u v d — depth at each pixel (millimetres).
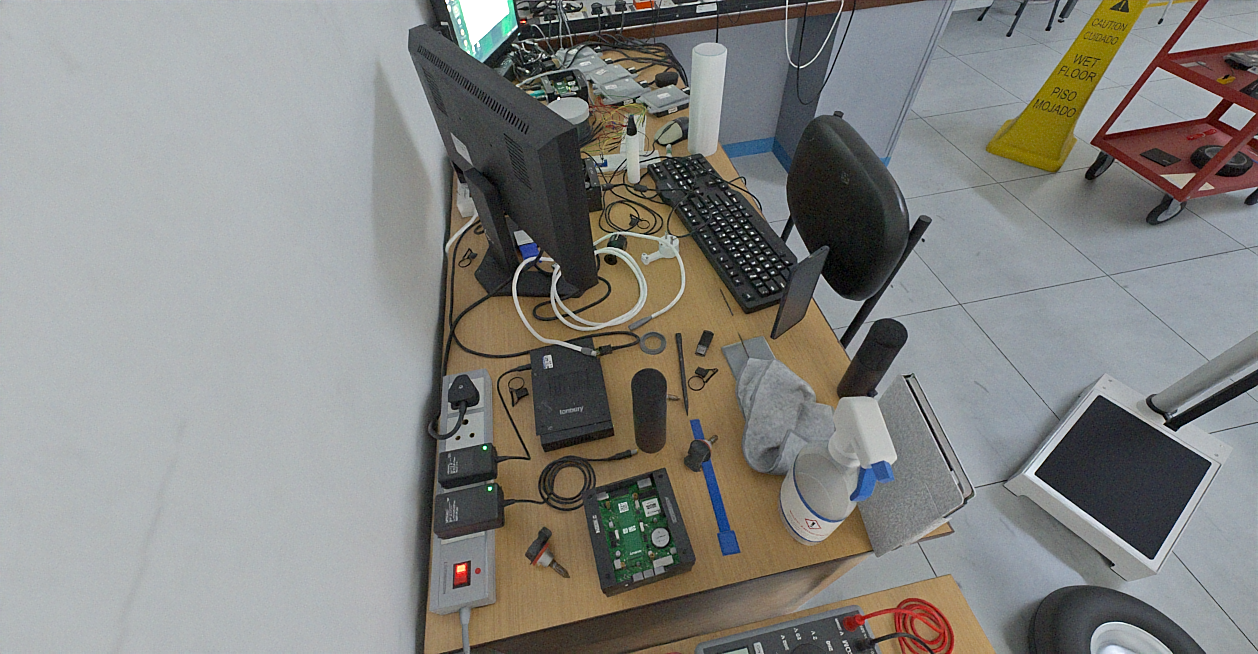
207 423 316
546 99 1228
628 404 709
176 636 268
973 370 1565
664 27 1579
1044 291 1759
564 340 790
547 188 582
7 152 230
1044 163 2193
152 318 290
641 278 864
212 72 383
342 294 526
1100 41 1902
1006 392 1509
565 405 679
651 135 1178
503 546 592
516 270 816
